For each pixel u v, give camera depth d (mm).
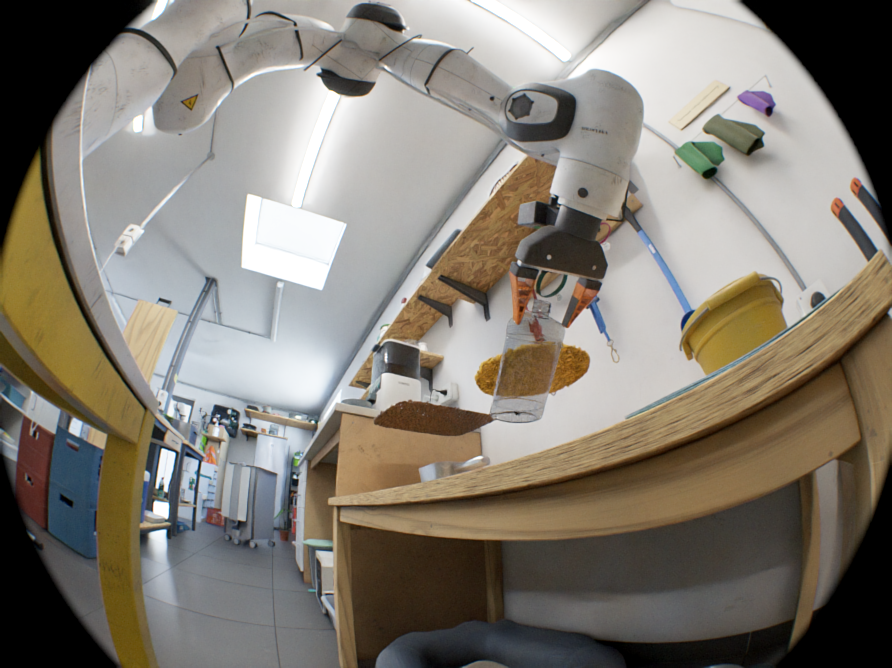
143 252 1972
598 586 565
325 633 696
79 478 442
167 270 2280
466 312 1571
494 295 1379
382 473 923
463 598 816
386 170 1858
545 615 652
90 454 531
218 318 3115
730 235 478
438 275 1332
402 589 746
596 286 374
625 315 758
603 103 209
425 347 1646
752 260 424
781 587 160
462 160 1821
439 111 1494
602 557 598
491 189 1198
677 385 578
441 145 1715
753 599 207
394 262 2651
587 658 328
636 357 701
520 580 793
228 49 151
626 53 759
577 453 165
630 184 783
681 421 114
